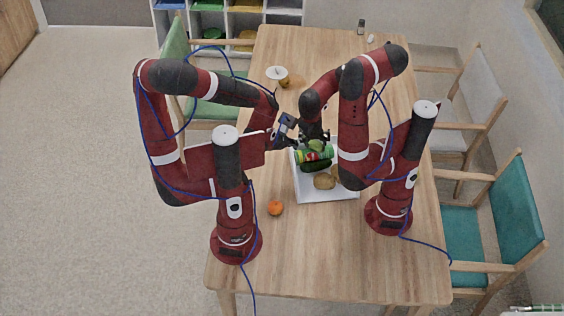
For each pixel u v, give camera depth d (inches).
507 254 71.49
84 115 130.05
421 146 57.78
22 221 103.23
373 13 146.32
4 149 119.71
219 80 52.38
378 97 52.72
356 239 68.86
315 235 69.28
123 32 161.54
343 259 66.40
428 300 61.68
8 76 143.31
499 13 116.69
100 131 125.51
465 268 69.26
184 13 151.84
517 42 103.83
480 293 76.24
